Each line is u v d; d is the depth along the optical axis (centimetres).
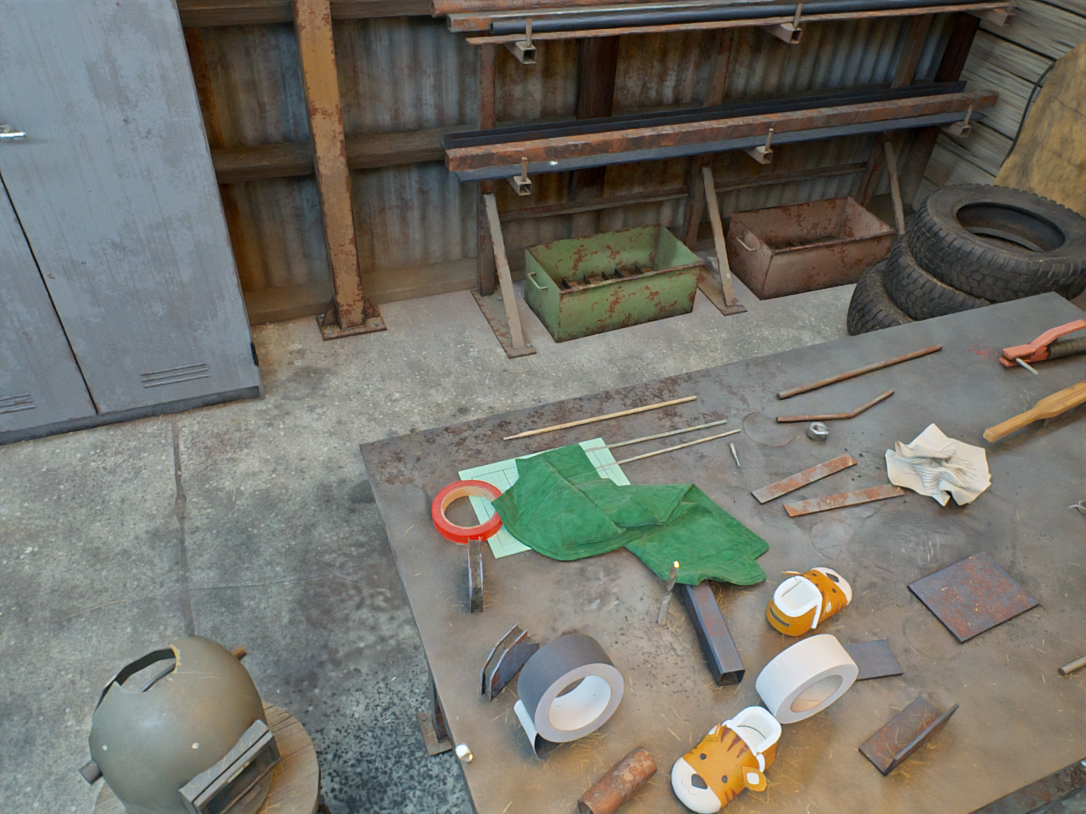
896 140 367.6
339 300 276.2
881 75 340.2
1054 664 106.4
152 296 219.6
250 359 243.0
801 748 95.8
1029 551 121.0
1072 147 290.2
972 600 112.8
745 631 107.6
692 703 99.3
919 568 117.3
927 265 268.1
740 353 289.5
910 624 109.9
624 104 304.5
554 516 116.9
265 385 261.3
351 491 229.3
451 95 276.7
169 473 230.3
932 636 108.7
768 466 131.5
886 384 149.6
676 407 141.2
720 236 308.6
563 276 308.6
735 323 303.5
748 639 106.6
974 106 310.5
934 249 263.6
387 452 128.8
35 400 225.4
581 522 114.9
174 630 192.7
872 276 296.9
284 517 220.7
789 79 324.4
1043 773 95.1
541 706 88.7
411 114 274.9
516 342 282.4
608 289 281.9
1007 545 121.6
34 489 222.8
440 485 124.1
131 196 201.7
